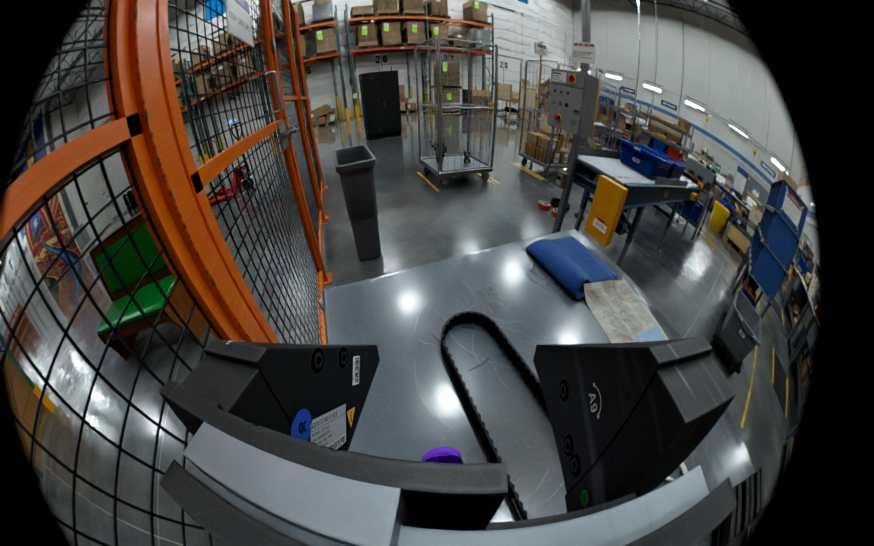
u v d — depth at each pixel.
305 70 8.733
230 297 0.383
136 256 1.147
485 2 8.079
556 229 1.841
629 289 0.358
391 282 0.413
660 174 1.329
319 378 0.078
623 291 0.357
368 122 5.356
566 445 0.071
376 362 0.139
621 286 0.366
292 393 0.063
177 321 1.235
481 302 0.369
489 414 0.248
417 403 0.266
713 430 0.131
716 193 2.920
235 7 0.344
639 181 1.209
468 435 0.234
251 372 0.050
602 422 0.052
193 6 3.957
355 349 0.110
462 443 0.229
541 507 0.167
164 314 1.149
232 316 0.382
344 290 0.407
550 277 0.398
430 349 0.317
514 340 0.315
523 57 10.571
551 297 0.364
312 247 1.591
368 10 6.865
